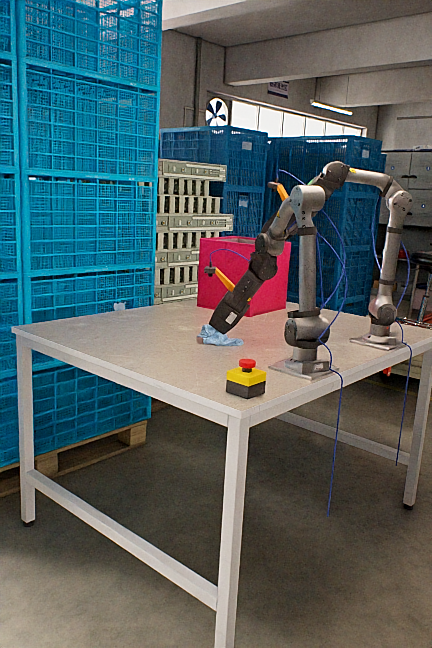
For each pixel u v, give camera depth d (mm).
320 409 3285
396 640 1585
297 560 1911
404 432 3019
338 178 1746
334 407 3328
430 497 2365
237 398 1321
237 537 1346
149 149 2386
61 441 2356
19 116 1959
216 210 3242
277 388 1404
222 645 1405
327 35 7251
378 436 2951
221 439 2818
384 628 1627
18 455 2217
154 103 2375
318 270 3988
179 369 1513
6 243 2163
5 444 2167
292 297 4102
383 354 1765
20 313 2093
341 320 2226
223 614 1387
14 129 1944
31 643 1509
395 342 1840
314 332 1515
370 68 7035
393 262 1818
